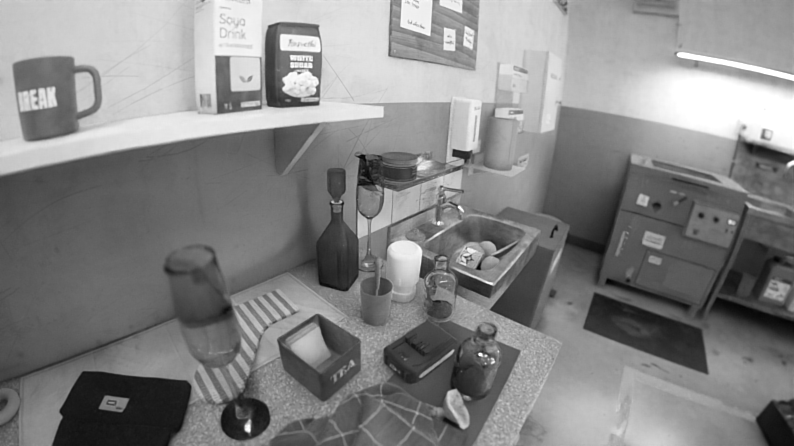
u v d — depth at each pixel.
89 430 0.257
